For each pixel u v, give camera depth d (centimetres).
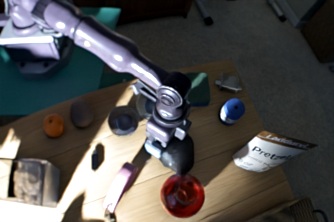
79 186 50.7
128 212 53.7
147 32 149.5
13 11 39.8
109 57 34.1
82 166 52.0
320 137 179.1
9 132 45.7
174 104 40.0
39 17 28.4
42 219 45.3
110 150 55.5
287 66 185.7
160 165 59.2
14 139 46.1
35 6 27.6
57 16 28.7
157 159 59.3
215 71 71.5
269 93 171.6
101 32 32.0
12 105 57.7
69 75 67.5
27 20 44.5
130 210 54.0
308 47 202.8
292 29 202.0
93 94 56.8
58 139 51.0
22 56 54.1
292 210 67.3
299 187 161.4
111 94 58.6
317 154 174.0
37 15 28.1
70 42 65.3
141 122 60.0
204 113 66.8
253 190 66.4
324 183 170.1
